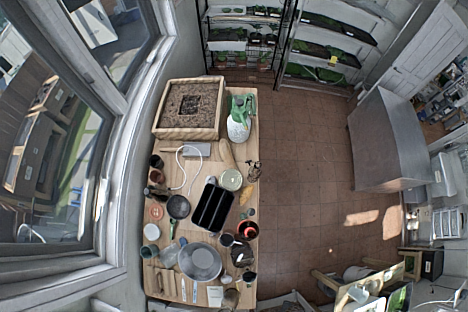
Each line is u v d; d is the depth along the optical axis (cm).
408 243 143.0
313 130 197.9
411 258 124.0
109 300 35.9
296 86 205.1
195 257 68.8
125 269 52.0
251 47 175.0
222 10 128.0
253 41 165.5
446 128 227.1
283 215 162.6
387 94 121.8
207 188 74.5
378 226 155.7
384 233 151.8
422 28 66.5
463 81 106.0
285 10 136.6
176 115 85.4
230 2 132.0
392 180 102.5
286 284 136.0
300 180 175.7
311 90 222.0
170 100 89.2
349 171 180.8
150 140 88.8
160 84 92.9
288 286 135.1
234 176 75.5
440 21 46.6
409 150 99.9
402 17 92.4
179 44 110.2
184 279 64.3
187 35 123.0
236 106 70.6
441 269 71.4
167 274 63.4
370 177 134.1
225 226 74.8
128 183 64.5
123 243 54.8
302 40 172.7
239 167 85.0
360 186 148.8
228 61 221.3
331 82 205.8
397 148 99.6
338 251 147.6
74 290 22.2
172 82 92.1
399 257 137.0
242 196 75.7
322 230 156.8
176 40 100.4
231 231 70.8
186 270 61.3
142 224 76.6
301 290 132.8
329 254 146.9
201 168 84.1
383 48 148.6
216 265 64.6
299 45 166.5
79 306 21.4
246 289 64.0
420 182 98.5
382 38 134.5
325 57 166.5
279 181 174.8
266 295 131.5
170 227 73.4
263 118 200.5
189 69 147.7
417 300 61.8
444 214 85.9
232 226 75.0
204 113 86.6
